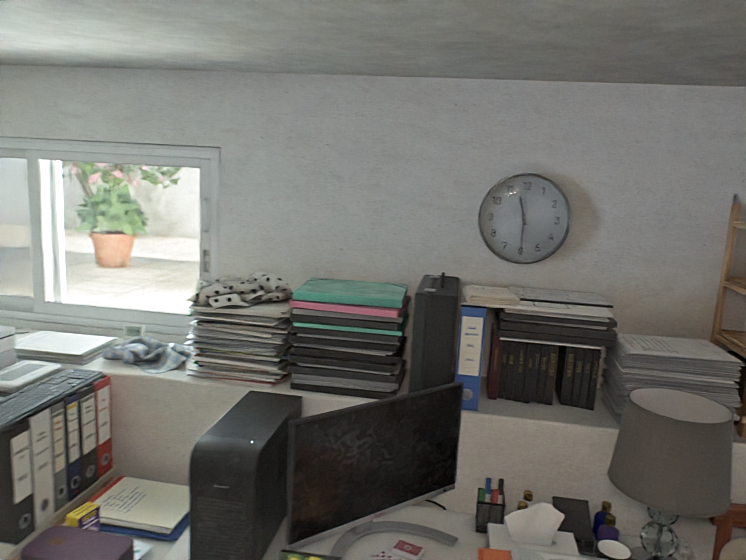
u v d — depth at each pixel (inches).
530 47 57.07
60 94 86.68
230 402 74.74
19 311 95.91
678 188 75.35
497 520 68.34
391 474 62.81
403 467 63.70
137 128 85.64
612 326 68.98
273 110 82.03
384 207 81.78
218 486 56.70
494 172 78.66
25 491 61.42
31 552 55.39
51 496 65.76
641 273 77.78
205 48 66.37
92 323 92.63
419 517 69.62
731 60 58.01
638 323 78.89
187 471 77.39
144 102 84.83
